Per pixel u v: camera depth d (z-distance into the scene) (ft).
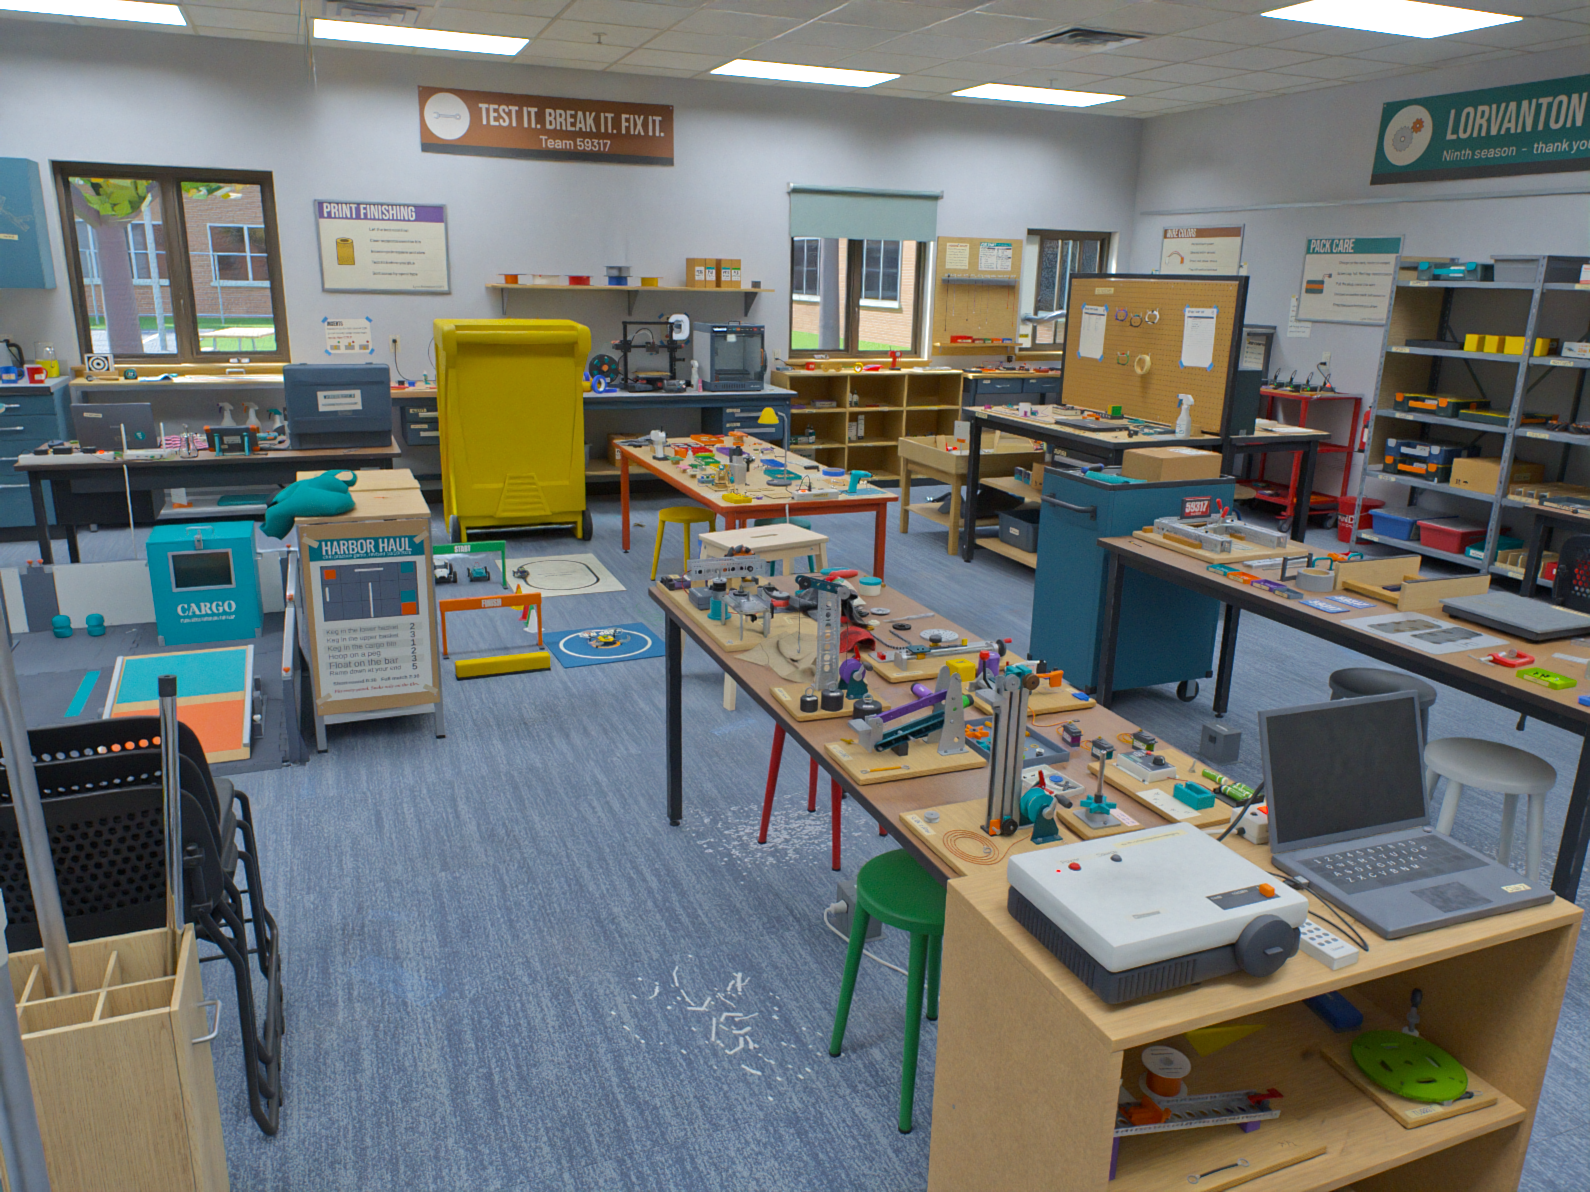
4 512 21.675
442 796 11.948
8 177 21.002
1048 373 30.438
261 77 23.008
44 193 22.157
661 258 26.972
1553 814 12.141
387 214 24.503
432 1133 7.323
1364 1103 5.545
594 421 27.379
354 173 24.081
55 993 5.744
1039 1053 4.748
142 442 17.858
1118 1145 4.922
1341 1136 5.327
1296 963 4.775
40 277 21.583
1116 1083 4.337
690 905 10.015
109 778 6.260
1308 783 5.639
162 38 22.224
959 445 24.722
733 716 14.272
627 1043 8.215
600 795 12.056
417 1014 8.477
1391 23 18.868
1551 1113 7.737
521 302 26.034
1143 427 18.775
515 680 15.328
